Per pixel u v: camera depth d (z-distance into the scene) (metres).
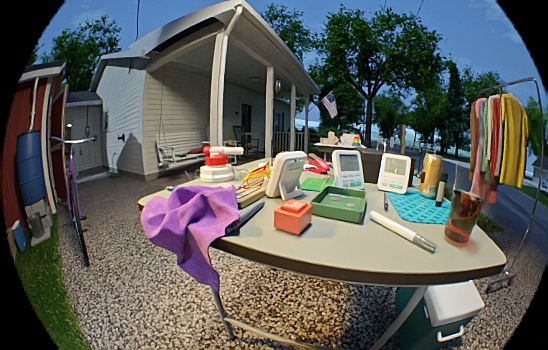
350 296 0.838
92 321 0.307
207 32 1.812
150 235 0.252
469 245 0.165
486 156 0.721
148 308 0.611
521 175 0.385
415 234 0.213
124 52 2.233
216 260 1.154
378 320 0.629
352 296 0.836
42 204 0.645
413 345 0.345
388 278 0.166
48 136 0.999
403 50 5.763
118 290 0.632
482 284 0.492
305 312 0.758
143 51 1.994
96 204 1.706
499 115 0.493
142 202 0.342
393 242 0.225
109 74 3.366
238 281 0.976
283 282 0.989
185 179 3.278
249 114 6.807
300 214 0.257
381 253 0.204
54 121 0.990
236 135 5.534
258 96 6.960
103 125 3.866
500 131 0.504
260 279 1.009
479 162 0.819
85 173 3.733
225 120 5.336
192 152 3.523
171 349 0.425
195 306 0.730
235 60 3.248
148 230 0.257
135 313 0.539
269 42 2.401
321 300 0.834
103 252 0.894
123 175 3.518
